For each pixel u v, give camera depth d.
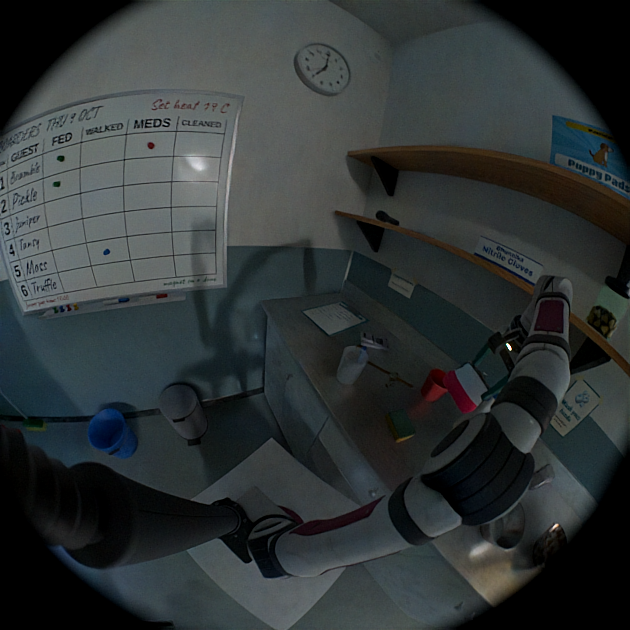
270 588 0.139
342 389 0.593
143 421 0.949
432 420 0.500
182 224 0.620
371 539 0.074
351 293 1.190
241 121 0.505
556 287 0.116
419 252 0.764
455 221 0.585
